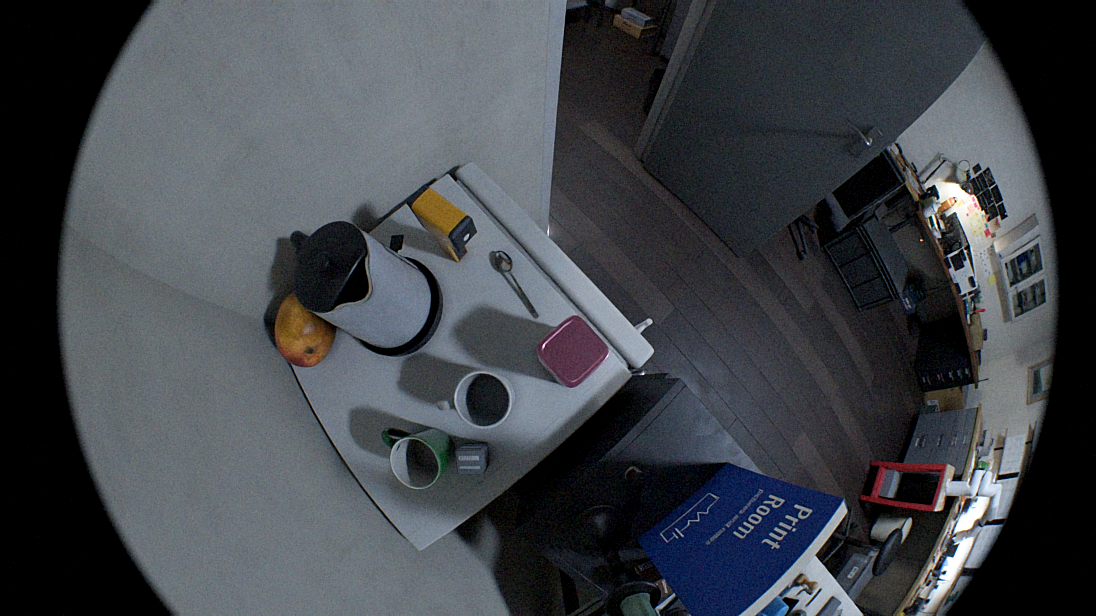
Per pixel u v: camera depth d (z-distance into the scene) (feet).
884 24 0.794
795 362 4.582
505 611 1.358
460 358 1.604
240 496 0.588
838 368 4.597
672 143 4.464
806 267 5.174
